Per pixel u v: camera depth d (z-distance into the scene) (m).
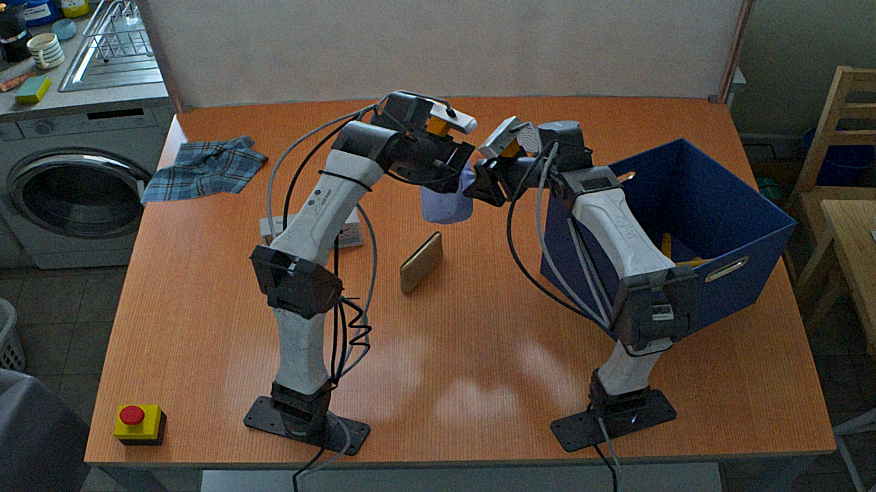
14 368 2.646
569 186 1.218
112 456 1.488
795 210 2.515
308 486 2.164
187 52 1.845
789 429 1.496
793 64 2.695
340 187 1.161
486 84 1.974
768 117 2.949
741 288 1.541
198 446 1.498
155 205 1.829
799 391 1.539
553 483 2.159
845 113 2.155
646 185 1.611
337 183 1.161
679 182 1.620
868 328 1.838
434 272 1.705
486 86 1.980
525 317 1.641
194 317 1.655
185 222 1.797
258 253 1.159
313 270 1.140
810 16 2.484
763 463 2.423
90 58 2.184
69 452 1.995
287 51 1.866
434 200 1.468
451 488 2.156
